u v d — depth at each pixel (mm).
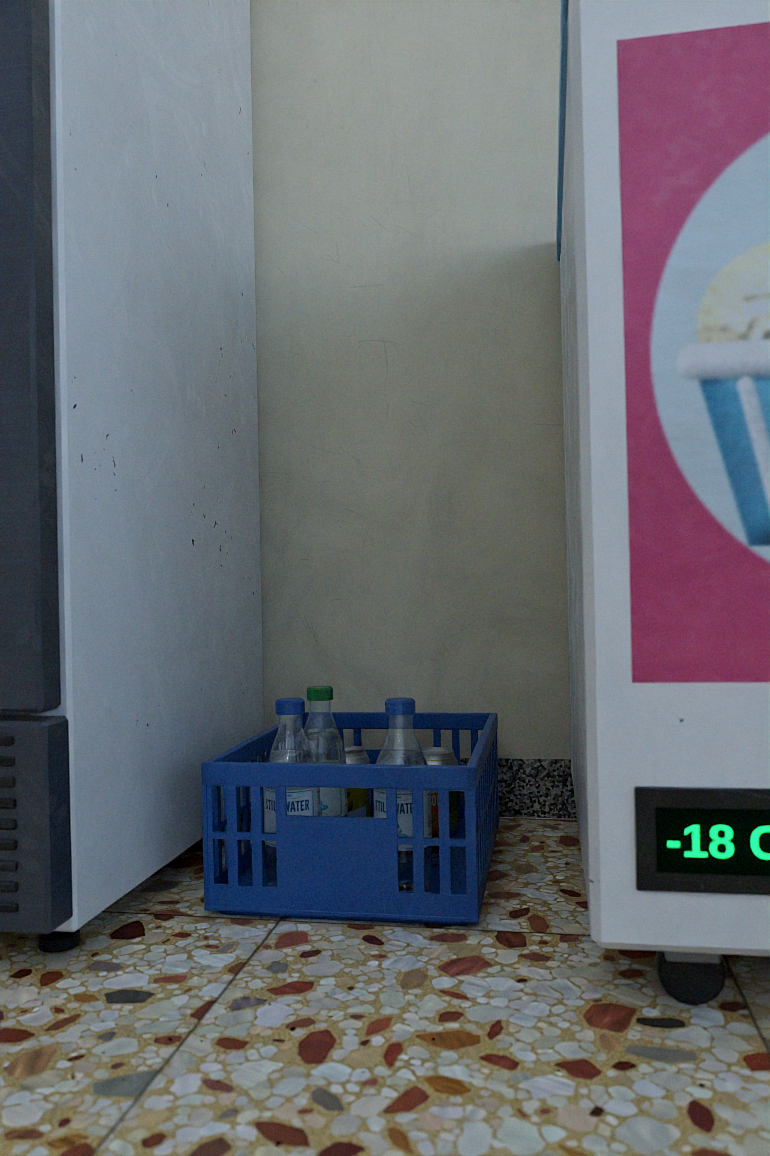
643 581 691
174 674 1086
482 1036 709
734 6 679
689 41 685
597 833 699
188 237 1158
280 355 1446
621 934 694
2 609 812
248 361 1384
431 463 1401
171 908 1011
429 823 1001
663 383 688
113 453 945
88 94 907
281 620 1445
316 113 1435
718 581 681
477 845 956
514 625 1378
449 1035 712
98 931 946
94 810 889
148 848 1006
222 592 1252
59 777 827
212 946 901
